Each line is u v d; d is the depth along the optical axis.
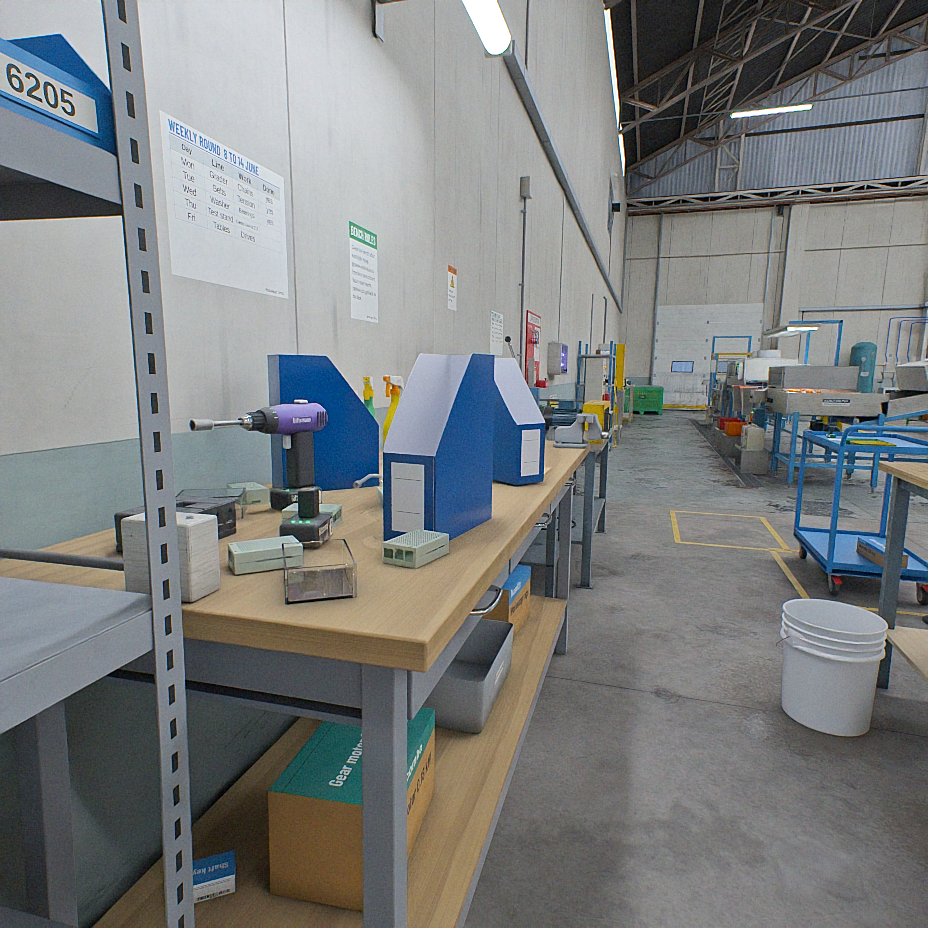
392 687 0.741
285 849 1.122
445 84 2.762
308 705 0.842
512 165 4.092
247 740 1.592
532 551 3.032
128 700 1.212
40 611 0.618
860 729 2.091
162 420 0.621
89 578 0.856
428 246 2.659
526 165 4.520
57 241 1.021
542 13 4.765
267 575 0.871
